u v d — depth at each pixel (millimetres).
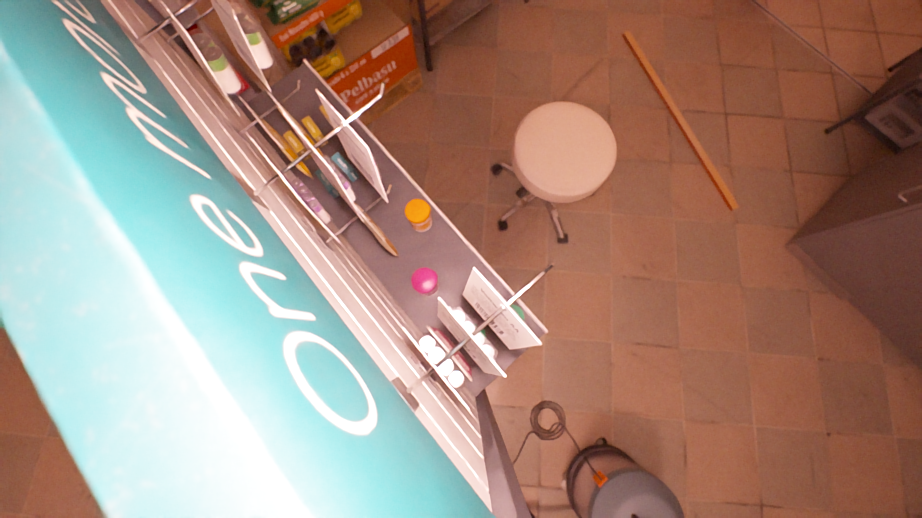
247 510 71
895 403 1530
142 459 74
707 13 1999
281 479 74
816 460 1482
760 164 1788
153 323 80
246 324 107
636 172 1780
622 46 1950
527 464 1486
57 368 78
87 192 88
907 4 2014
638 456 1490
